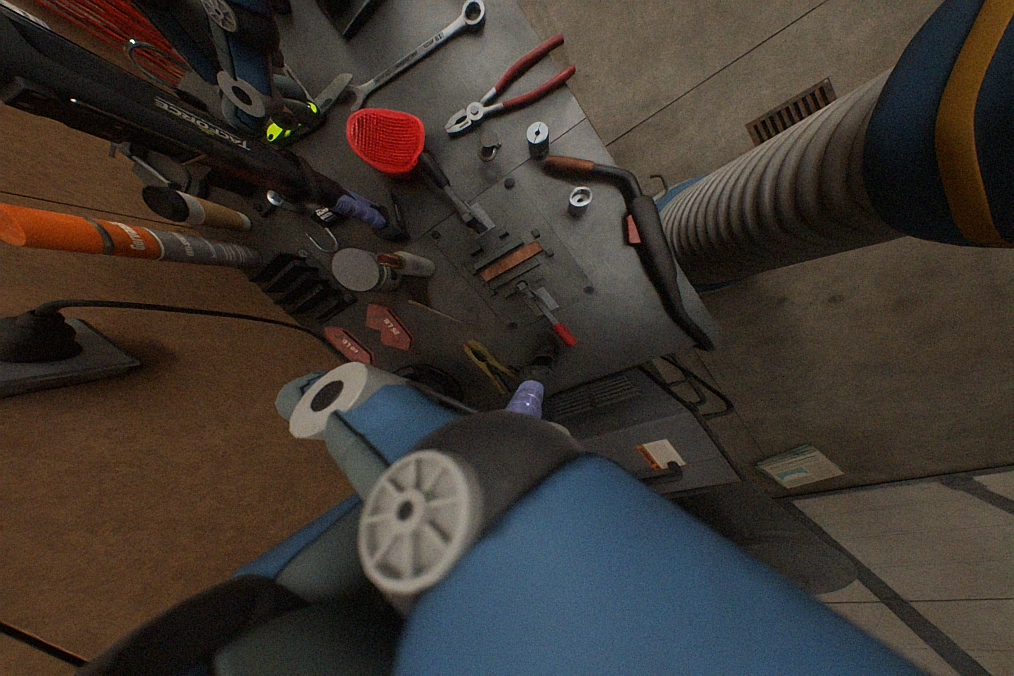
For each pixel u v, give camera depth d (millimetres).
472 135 355
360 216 336
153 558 270
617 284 403
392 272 426
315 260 472
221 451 360
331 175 410
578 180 355
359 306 504
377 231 395
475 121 341
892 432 1217
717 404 1313
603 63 866
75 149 449
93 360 289
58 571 230
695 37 806
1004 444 1152
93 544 250
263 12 154
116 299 371
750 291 1074
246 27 156
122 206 452
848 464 1326
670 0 783
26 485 242
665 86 863
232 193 452
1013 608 857
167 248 377
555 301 424
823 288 1024
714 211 576
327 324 537
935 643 861
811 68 791
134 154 440
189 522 302
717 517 1104
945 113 240
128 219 447
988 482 1156
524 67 312
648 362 792
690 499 1283
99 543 252
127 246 343
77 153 448
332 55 344
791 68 798
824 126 366
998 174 236
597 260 394
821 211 400
